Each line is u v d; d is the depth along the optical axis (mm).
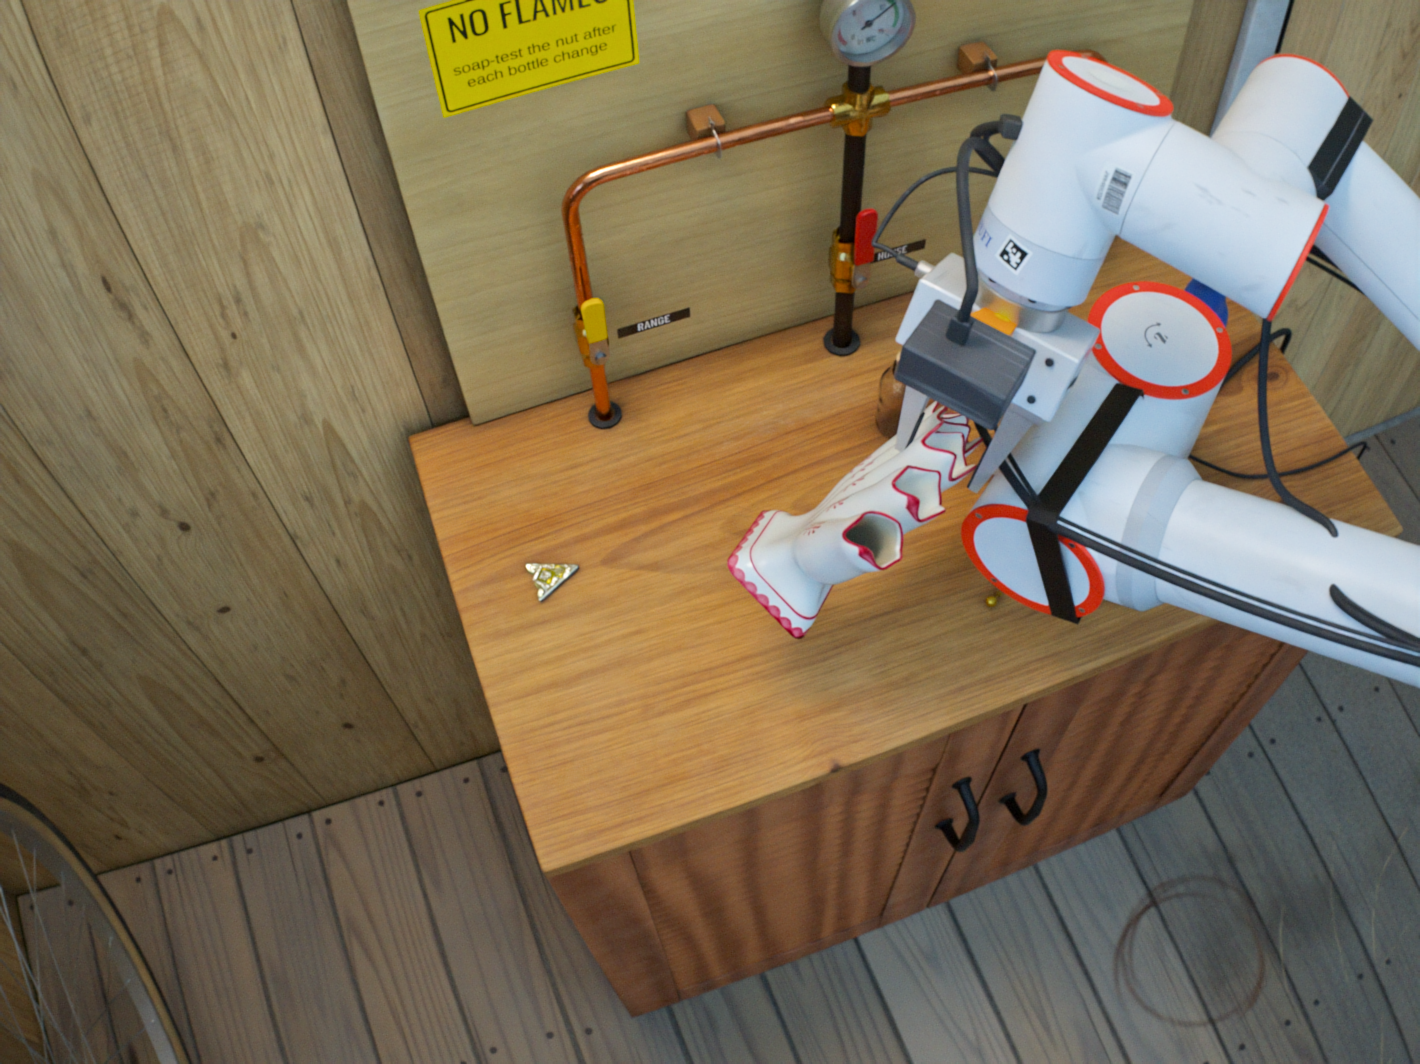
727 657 1057
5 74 725
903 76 1014
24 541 1113
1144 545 835
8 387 954
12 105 748
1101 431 883
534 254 1038
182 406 1060
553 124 932
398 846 1786
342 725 1634
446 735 1764
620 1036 1629
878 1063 1594
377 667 1544
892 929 1697
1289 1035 1561
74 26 723
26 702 1327
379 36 810
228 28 782
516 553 1118
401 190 931
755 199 1077
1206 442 1154
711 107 966
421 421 1199
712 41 918
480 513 1142
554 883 1003
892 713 1023
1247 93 717
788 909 1376
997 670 1040
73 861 1245
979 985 1646
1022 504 866
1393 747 1789
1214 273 676
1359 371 1892
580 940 1705
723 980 1584
